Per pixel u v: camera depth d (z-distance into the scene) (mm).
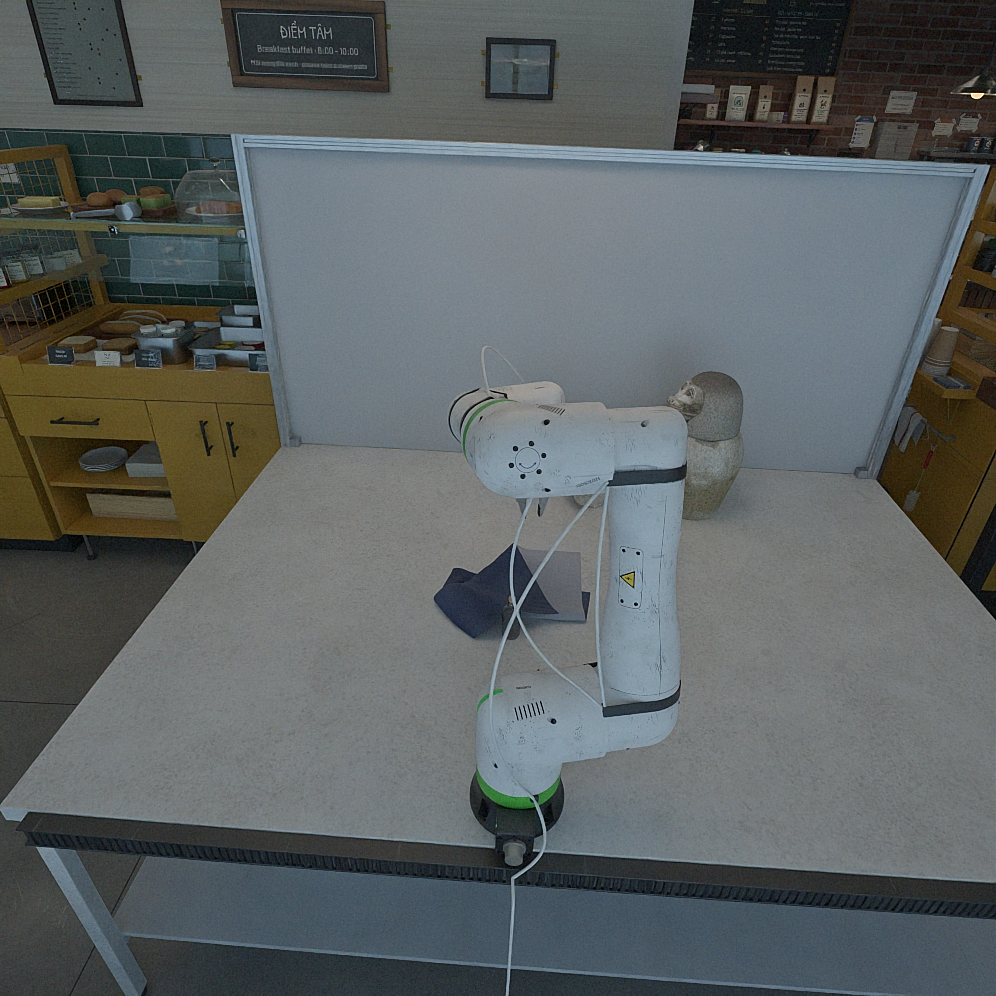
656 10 2241
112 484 2492
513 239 1777
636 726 949
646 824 1040
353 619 1427
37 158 2329
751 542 1731
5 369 2225
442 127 2441
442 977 1458
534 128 2435
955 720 1238
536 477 821
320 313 1913
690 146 5266
